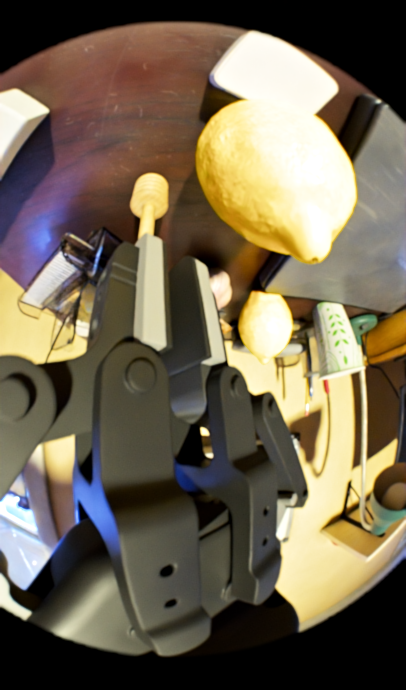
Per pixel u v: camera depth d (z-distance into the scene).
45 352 0.469
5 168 0.050
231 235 0.138
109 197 0.101
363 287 0.145
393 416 0.362
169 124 0.057
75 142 0.058
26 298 0.124
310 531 0.277
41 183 0.077
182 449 0.050
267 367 0.448
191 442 0.053
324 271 0.134
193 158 0.078
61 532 0.297
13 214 0.091
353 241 0.092
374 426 0.366
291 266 0.135
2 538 0.242
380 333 0.293
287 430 0.054
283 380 0.437
